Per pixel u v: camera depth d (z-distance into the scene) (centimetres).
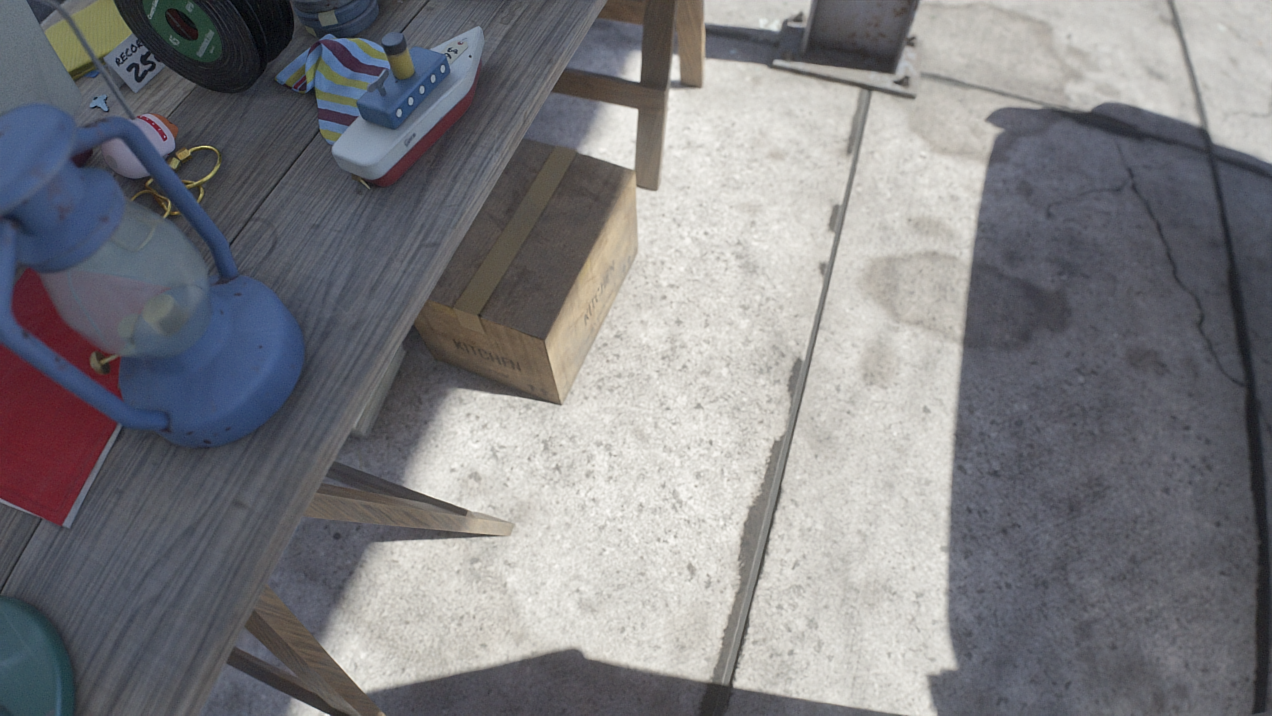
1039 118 170.8
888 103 174.1
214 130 65.1
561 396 130.1
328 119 64.6
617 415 131.2
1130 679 103.2
